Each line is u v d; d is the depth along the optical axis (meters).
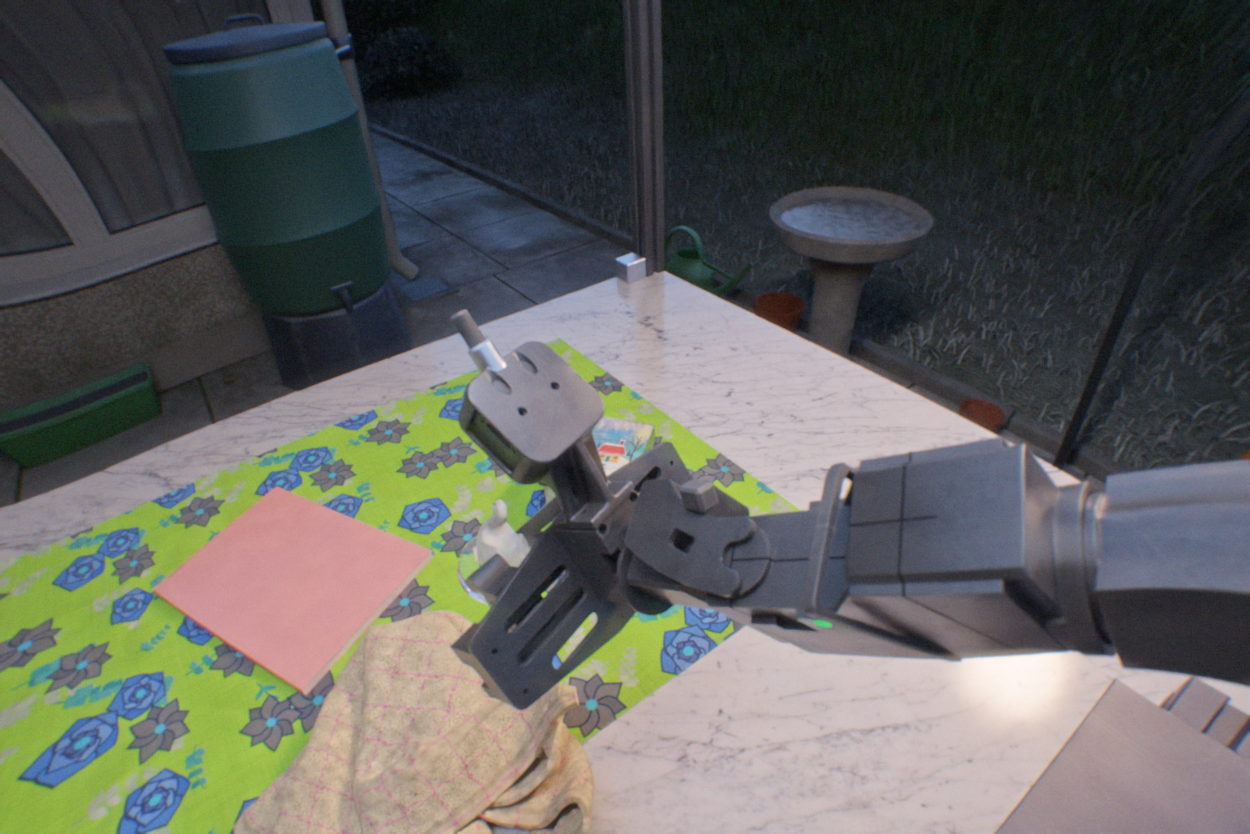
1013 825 0.380
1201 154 1.046
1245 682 0.132
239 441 0.824
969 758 0.460
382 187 2.457
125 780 0.476
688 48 5.218
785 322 2.154
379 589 0.608
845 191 1.688
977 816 0.426
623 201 3.550
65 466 1.962
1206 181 2.749
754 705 0.510
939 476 0.160
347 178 1.848
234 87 1.566
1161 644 0.137
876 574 0.160
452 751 0.438
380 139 5.077
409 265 2.675
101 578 0.644
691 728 0.498
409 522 0.690
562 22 6.890
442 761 0.434
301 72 1.636
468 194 3.812
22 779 0.489
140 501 0.741
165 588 0.618
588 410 0.271
